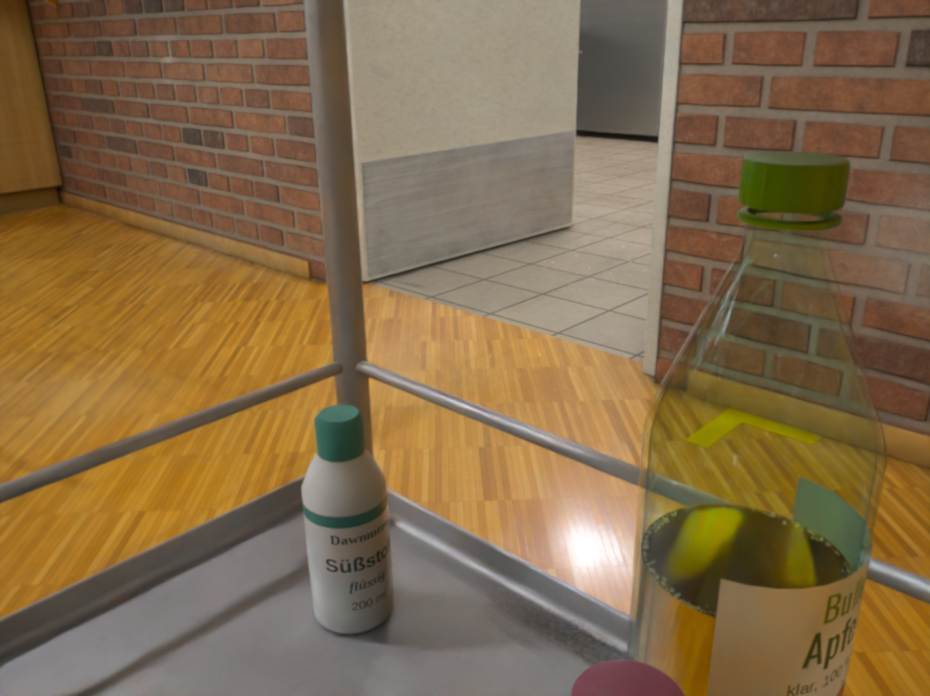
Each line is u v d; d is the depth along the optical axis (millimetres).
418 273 2237
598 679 253
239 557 541
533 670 440
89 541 1075
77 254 2505
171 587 513
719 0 1236
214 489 1192
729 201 1315
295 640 466
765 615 278
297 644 463
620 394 1475
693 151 1338
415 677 437
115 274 2286
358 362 584
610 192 3286
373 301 2012
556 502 1142
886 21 1094
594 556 1024
